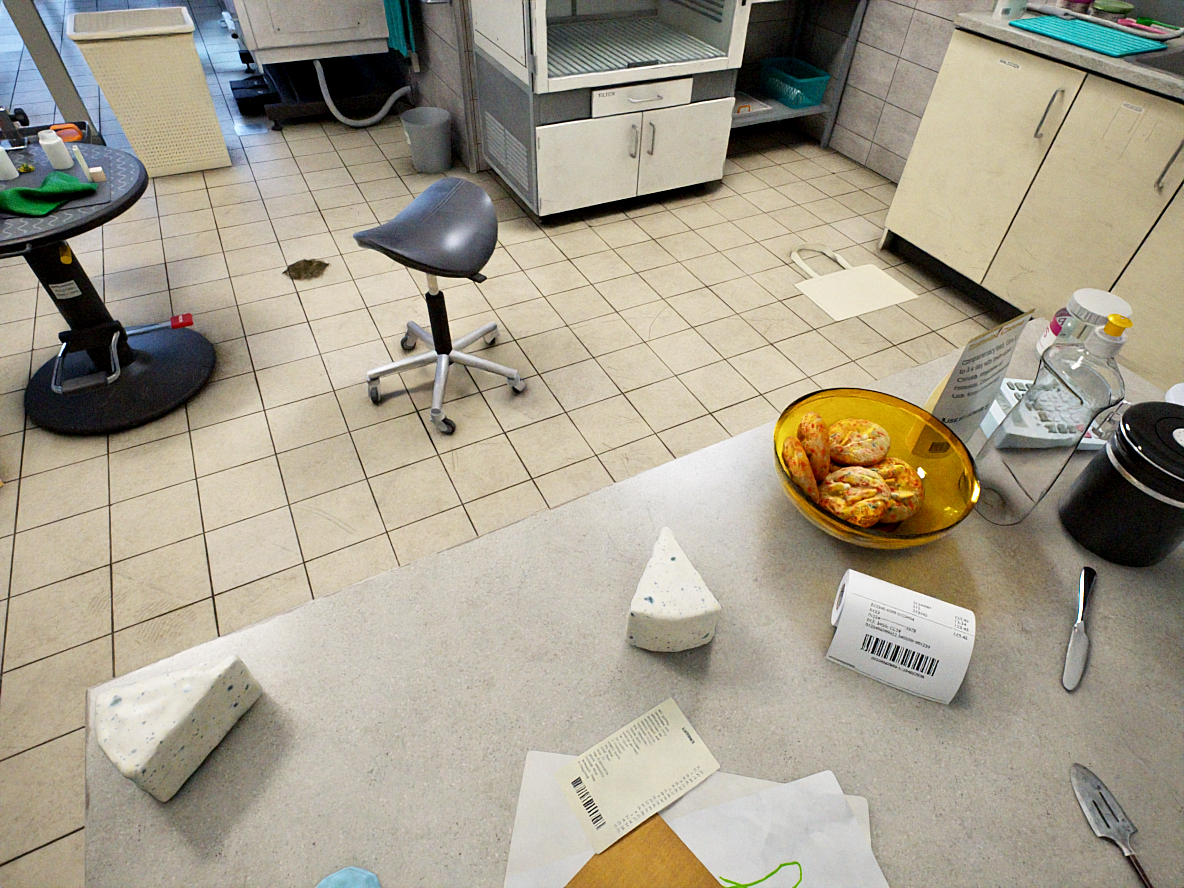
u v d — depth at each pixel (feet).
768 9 11.333
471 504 5.860
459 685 2.055
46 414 6.255
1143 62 6.463
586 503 2.592
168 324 6.653
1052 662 2.208
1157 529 2.334
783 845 1.783
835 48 11.332
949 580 2.419
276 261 8.501
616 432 6.591
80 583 5.125
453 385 6.970
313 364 7.100
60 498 5.688
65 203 5.213
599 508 2.577
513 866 1.722
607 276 8.632
